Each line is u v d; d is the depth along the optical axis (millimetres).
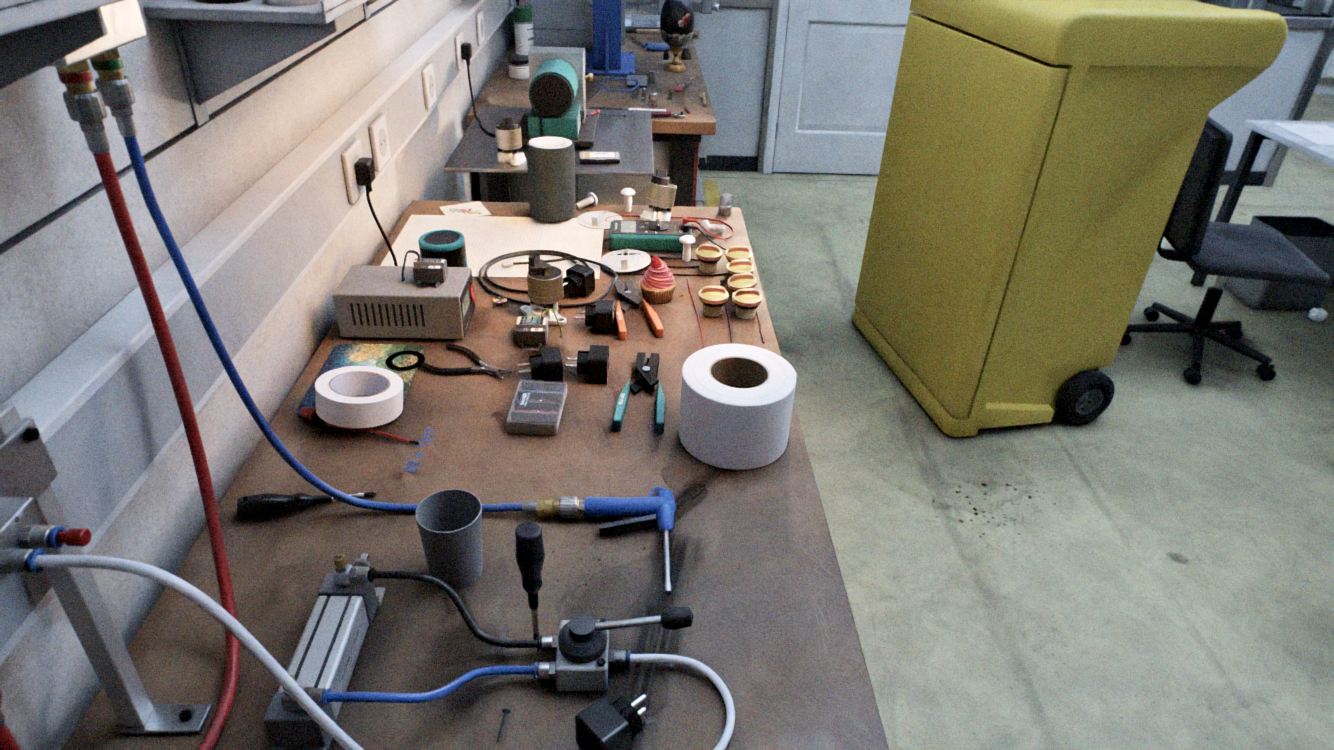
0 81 536
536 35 3259
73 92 666
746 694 818
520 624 881
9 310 701
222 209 1061
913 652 1979
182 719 762
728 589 934
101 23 520
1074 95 2152
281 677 589
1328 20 4547
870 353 3167
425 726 775
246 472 1073
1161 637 2043
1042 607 2113
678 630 883
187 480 986
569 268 1513
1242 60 2206
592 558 967
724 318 1474
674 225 1729
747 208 4399
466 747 759
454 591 850
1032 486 2525
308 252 1209
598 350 1277
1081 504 2461
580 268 1514
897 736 1787
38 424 671
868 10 4443
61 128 761
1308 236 3683
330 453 1112
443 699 800
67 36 523
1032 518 2401
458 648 852
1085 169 2296
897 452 2647
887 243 3017
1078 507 2449
